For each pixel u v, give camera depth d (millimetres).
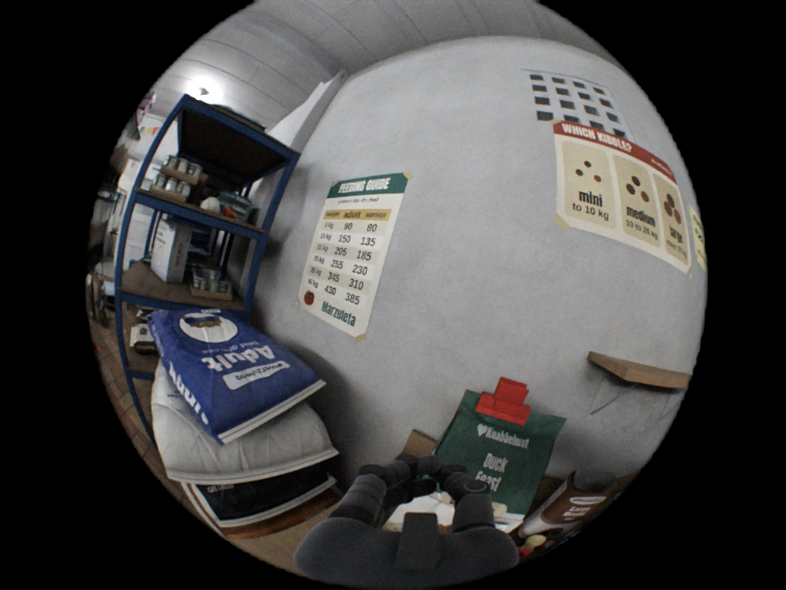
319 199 901
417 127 671
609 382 261
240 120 564
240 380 303
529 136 445
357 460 565
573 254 367
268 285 1040
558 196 395
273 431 316
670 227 171
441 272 538
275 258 1041
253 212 1172
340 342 681
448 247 539
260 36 471
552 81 386
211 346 358
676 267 158
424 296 552
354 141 861
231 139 712
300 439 350
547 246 405
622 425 191
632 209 267
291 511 284
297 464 308
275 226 1124
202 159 895
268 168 1066
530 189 439
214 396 231
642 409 161
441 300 526
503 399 261
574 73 312
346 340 668
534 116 439
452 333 496
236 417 240
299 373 456
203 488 125
